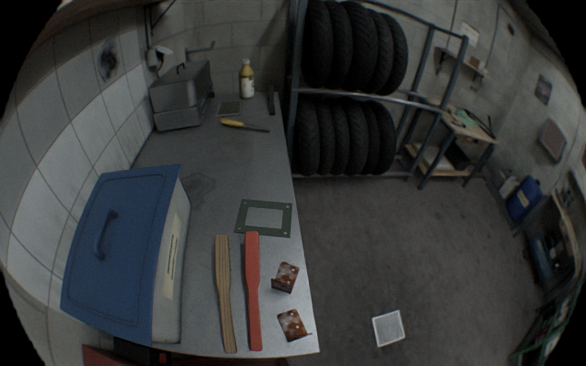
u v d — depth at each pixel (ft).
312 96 5.235
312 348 1.029
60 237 0.729
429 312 3.518
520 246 4.582
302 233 4.750
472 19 2.774
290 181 1.893
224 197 1.721
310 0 2.342
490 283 3.799
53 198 0.686
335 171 4.811
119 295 0.698
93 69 0.901
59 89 0.565
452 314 3.403
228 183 1.824
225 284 1.163
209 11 3.038
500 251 4.499
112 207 1.023
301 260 1.424
